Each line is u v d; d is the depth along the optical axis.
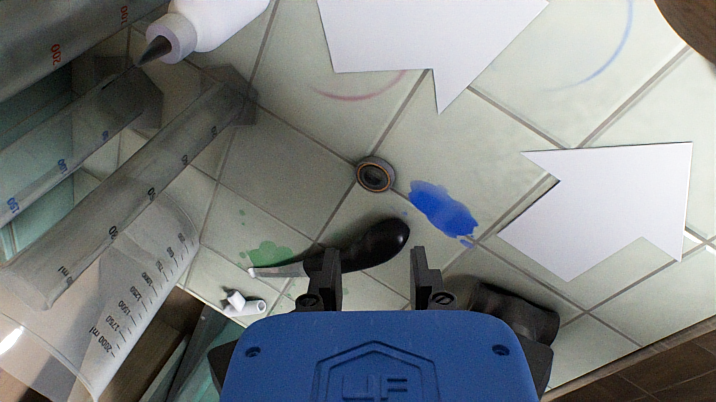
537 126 0.322
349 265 0.450
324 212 0.450
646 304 0.381
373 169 0.386
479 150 0.350
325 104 0.373
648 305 0.381
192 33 0.273
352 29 0.324
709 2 0.064
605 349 0.428
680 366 1.576
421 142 0.363
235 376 0.162
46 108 0.455
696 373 1.570
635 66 0.277
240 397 0.153
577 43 0.281
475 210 0.385
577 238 0.364
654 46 0.267
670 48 0.265
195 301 0.782
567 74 0.294
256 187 0.462
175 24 0.265
